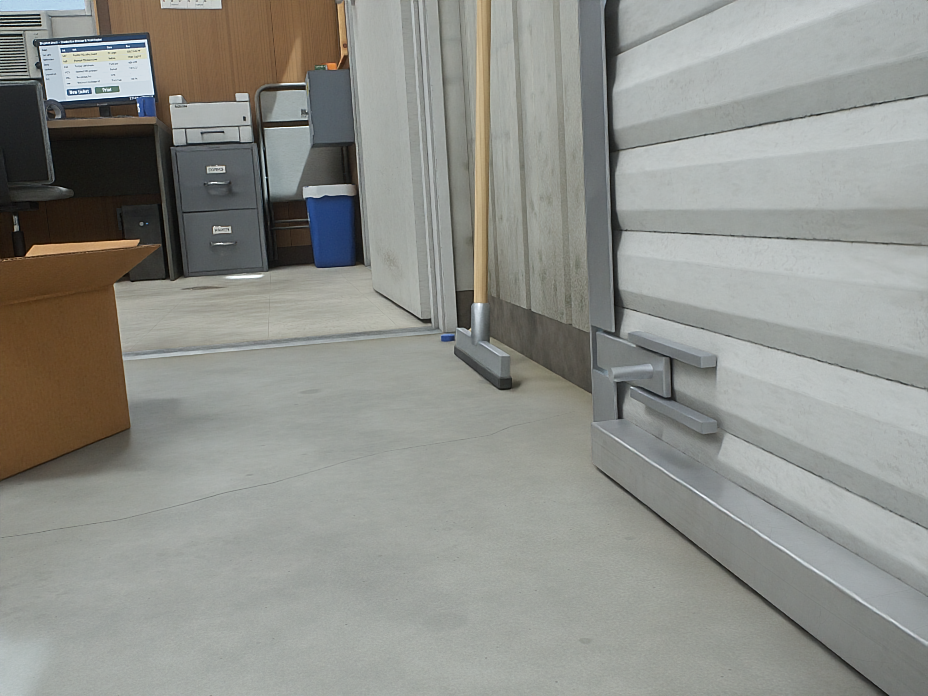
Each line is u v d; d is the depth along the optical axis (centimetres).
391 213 255.4
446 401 134.7
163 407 142.6
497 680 55.8
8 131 389.9
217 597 70.4
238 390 152.7
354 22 297.3
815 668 54.9
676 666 56.1
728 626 60.8
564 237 140.2
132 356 195.5
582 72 97.8
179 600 70.2
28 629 66.8
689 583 67.8
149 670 59.6
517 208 164.6
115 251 113.9
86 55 444.8
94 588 73.5
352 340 202.2
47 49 442.2
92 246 134.4
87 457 114.9
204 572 75.5
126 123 411.7
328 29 489.5
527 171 156.1
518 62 157.7
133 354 198.3
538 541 77.8
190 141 442.8
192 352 197.0
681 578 68.7
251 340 212.1
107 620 67.5
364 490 94.7
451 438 113.4
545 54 141.0
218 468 106.3
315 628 64.2
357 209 475.3
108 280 123.4
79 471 108.6
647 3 85.0
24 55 455.6
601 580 69.2
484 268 153.8
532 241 156.9
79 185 471.8
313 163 490.6
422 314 222.4
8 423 107.5
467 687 55.2
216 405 141.7
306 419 128.5
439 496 91.3
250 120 447.5
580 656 58.1
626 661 57.1
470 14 187.0
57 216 476.8
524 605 65.8
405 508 88.3
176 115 440.4
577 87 127.6
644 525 80.1
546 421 119.1
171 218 441.1
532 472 97.4
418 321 228.1
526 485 93.2
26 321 110.5
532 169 153.0
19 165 393.9
